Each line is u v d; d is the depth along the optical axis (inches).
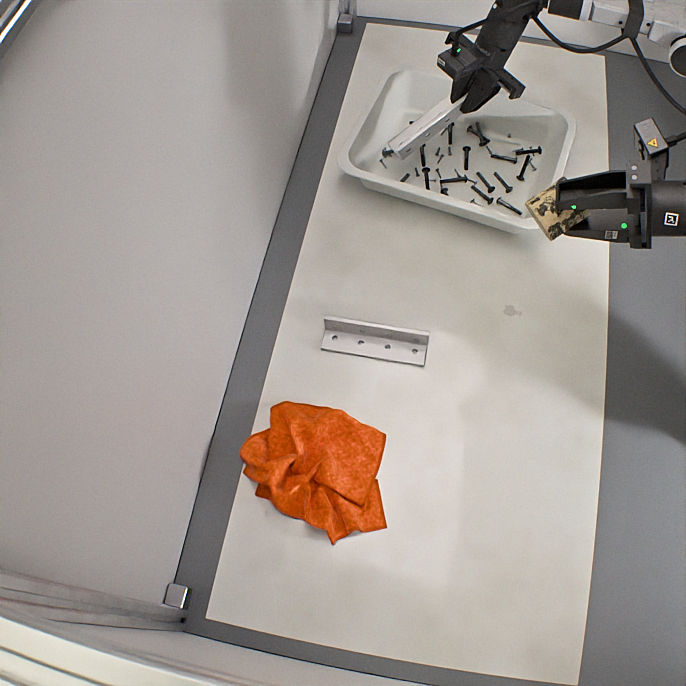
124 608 24.29
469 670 30.98
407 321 39.23
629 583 32.40
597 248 40.96
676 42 31.47
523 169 42.61
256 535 34.27
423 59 48.67
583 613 31.86
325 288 40.37
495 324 38.95
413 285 40.24
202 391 33.85
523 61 48.38
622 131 45.20
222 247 33.31
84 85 18.08
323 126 46.03
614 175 23.59
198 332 31.90
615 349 38.04
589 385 37.11
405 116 46.04
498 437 36.06
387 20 50.90
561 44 33.24
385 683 26.92
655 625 31.36
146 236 24.42
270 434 36.16
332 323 38.05
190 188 27.80
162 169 24.69
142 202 23.55
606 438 35.80
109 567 25.20
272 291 40.47
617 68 48.06
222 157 30.93
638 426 36.00
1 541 17.44
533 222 38.20
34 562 19.40
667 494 34.27
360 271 40.79
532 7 32.70
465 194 42.93
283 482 34.67
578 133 45.09
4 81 14.43
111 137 20.37
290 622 32.32
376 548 33.79
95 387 22.30
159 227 25.43
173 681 6.58
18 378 17.54
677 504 34.00
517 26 34.24
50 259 18.25
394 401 37.17
